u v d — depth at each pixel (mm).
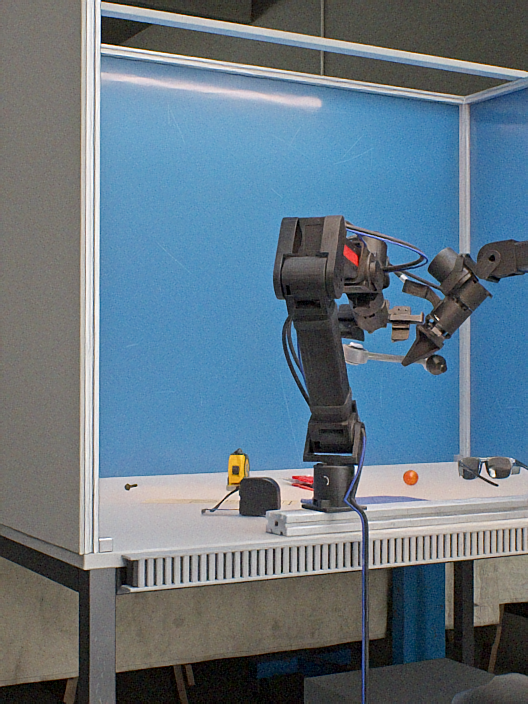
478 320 3010
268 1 7641
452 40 6042
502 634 4562
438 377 3012
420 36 6270
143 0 7420
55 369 1573
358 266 1763
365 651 1628
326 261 1579
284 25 7467
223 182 2716
